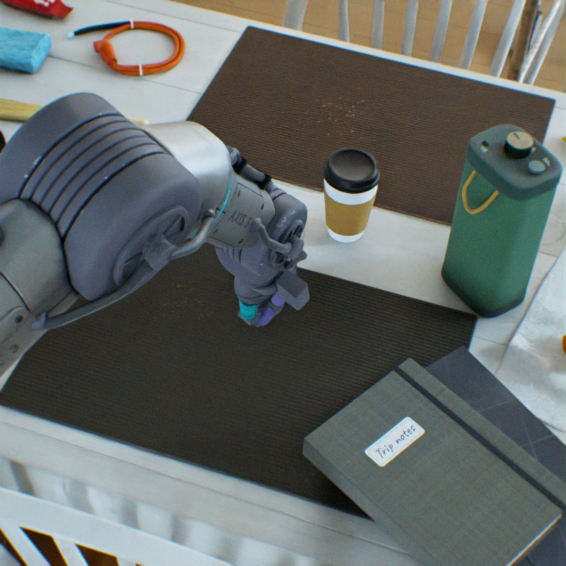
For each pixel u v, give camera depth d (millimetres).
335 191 1268
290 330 1240
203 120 1477
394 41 2880
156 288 1275
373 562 1055
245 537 1069
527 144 1136
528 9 2105
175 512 1084
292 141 1455
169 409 1163
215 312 1254
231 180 646
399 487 1033
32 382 1180
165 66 1545
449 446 1066
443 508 1020
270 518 1083
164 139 596
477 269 1225
